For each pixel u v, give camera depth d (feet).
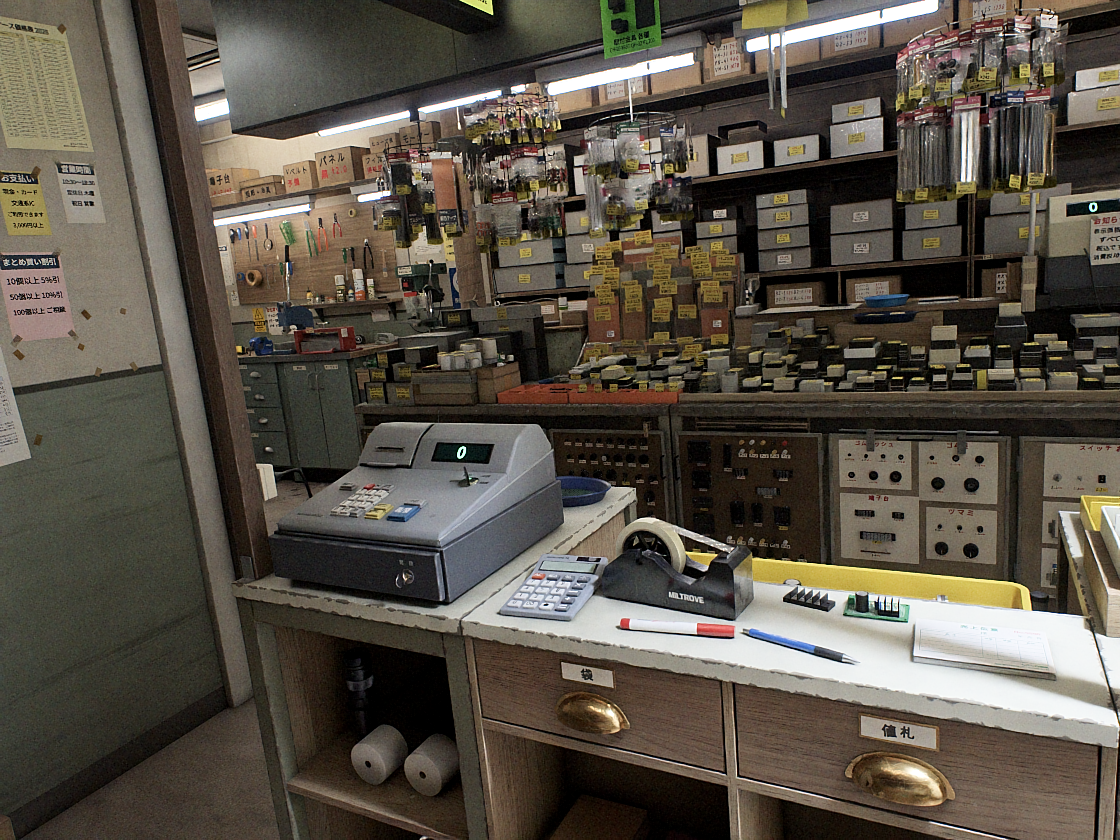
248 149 18.001
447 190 10.555
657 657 2.944
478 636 3.345
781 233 11.853
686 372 9.498
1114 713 2.318
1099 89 9.698
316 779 4.280
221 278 3.857
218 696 7.716
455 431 4.314
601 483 5.055
